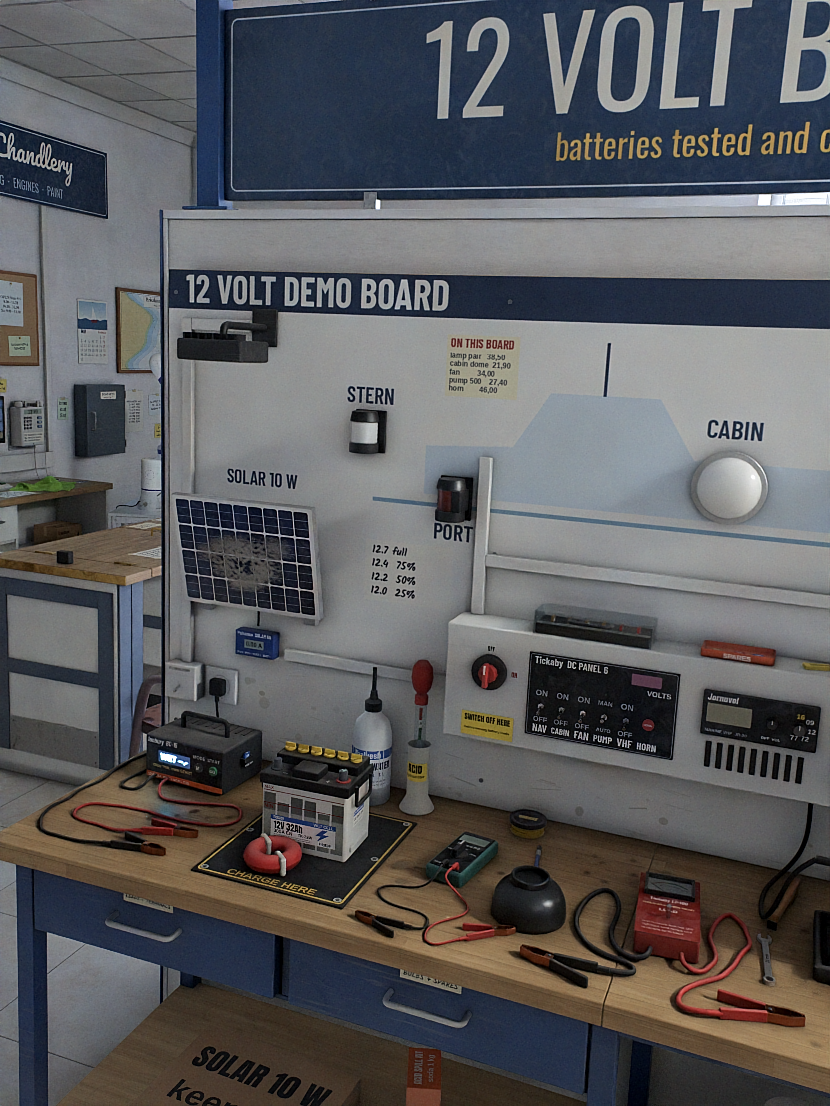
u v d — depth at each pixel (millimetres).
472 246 2117
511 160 2091
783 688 1833
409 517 2157
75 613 4058
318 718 2318
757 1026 1524
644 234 1989
